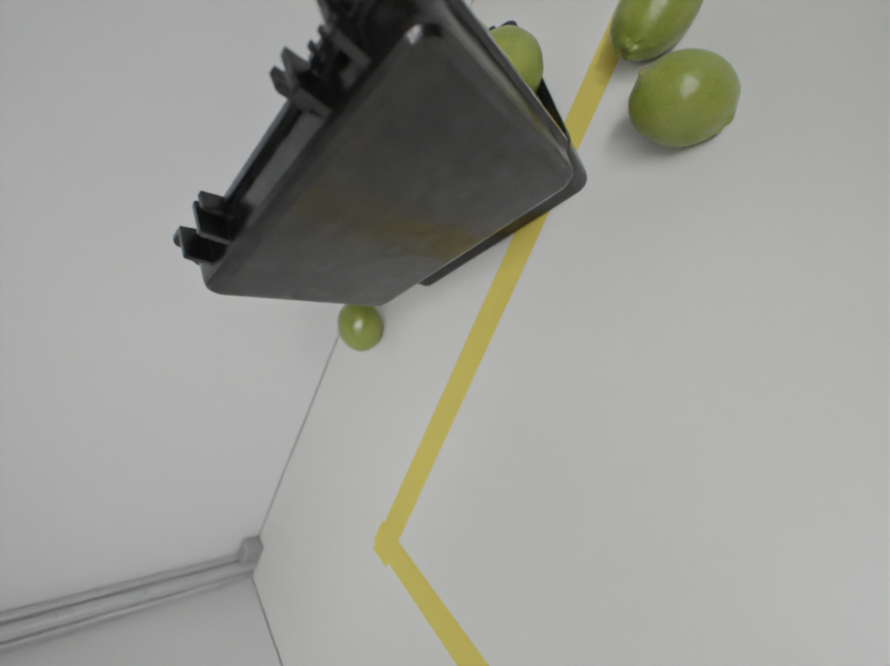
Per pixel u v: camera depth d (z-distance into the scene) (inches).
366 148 6.46
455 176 8.01
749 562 8.37
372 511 17.10
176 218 14.87
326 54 5.70
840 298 8.22
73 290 13.64
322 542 19.18
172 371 16.88
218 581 21.80
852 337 7.98
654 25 10.72
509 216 10.56
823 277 8.48
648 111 9.95
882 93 8.41
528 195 9.76
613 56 13.31
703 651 8.58
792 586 7.85
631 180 11.97
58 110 11.80
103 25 11.75
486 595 12.50
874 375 7.66
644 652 9.32
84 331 14.29
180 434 18.18
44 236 12.64
